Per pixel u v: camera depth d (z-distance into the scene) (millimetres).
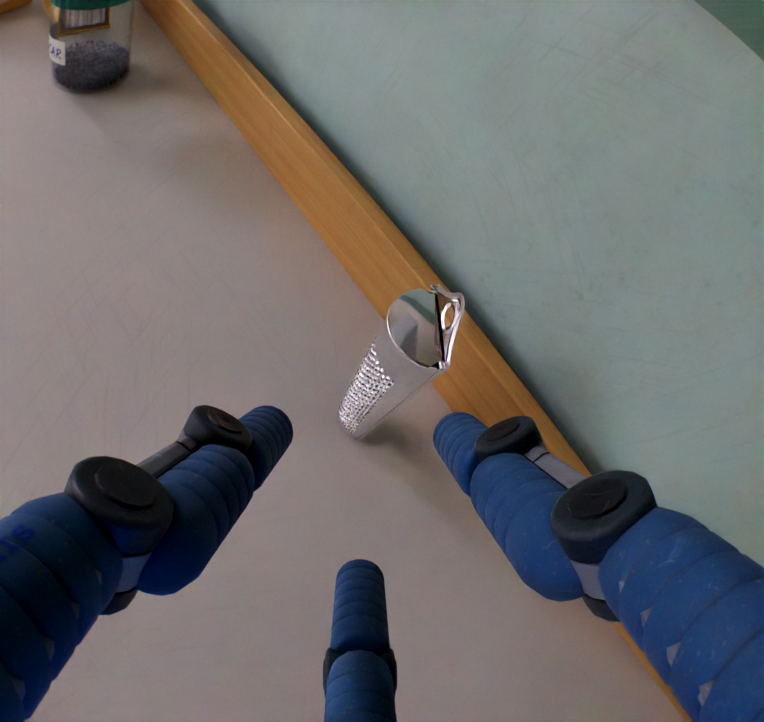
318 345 313
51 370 224
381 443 296
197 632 195
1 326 219
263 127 359
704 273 201
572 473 73
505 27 217
